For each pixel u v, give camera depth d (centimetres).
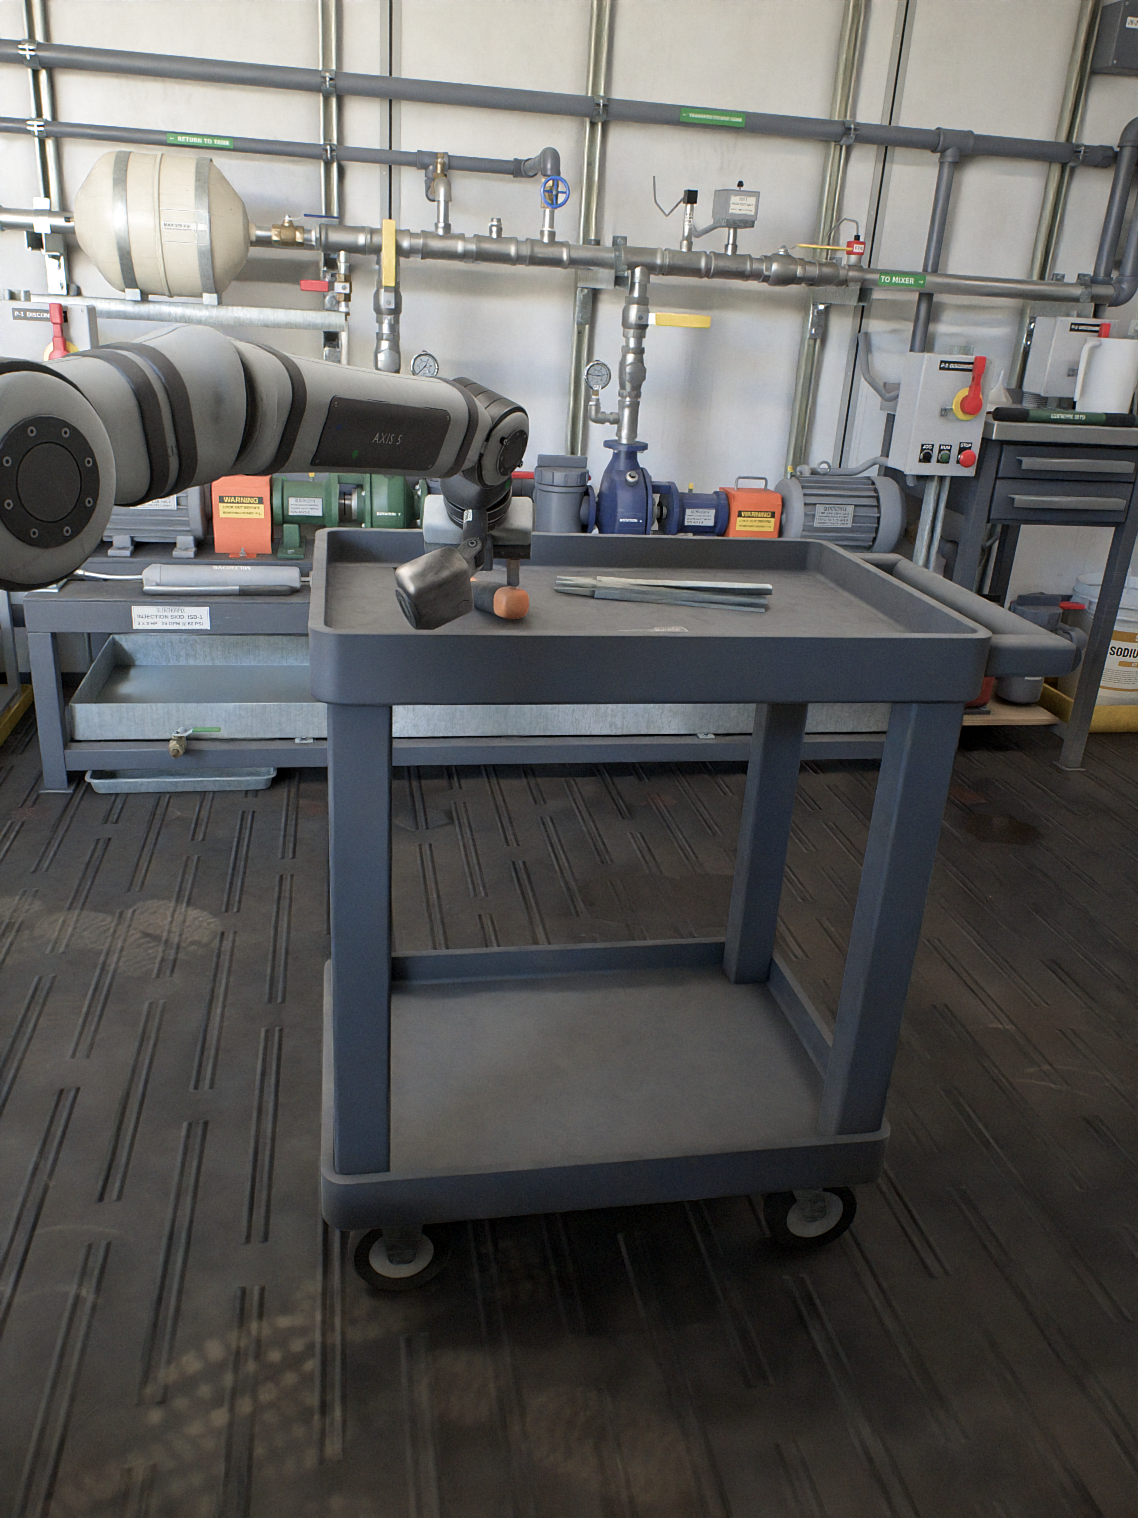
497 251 261.4
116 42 270.9
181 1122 164.0
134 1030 182.9
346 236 254.6
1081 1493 120.4
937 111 309.7
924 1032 195.5
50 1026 182.5
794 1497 118.2
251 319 258.2
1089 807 290.0
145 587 251.5
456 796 272.9
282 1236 145.9
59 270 282.2
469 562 110.1
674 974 174.5
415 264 300.5
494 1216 129.8
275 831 250.3
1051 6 305.0
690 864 247.7
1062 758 314.7
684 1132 141.8
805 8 294.5
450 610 109.6
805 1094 150.0
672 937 219.2
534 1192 129.5
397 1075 148.6
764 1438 124.1
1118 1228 156.0
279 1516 113.2
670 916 226.4
